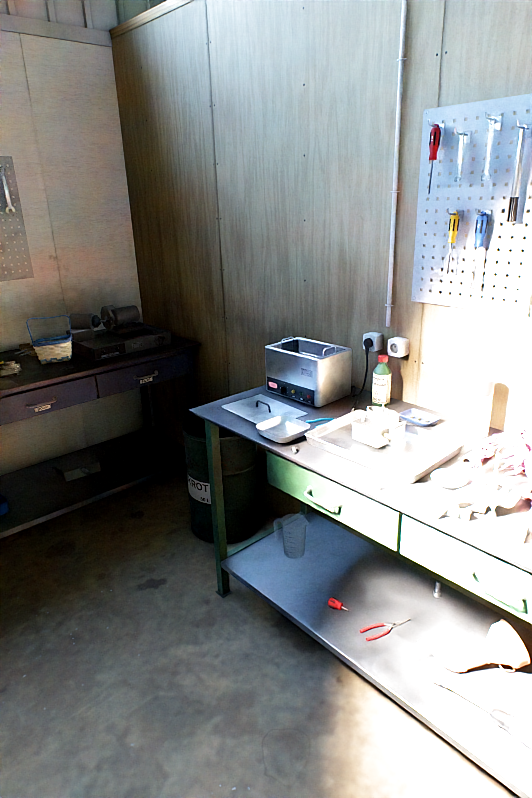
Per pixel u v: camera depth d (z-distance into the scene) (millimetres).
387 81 1839
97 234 3223
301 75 2099
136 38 2821
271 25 2144
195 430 2888
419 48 1728
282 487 1852
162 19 2627
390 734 1790
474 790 1616
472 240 1745
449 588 2158
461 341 1886
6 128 2772
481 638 1914
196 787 1648
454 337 1902
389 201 1954
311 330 2423
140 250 3356
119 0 2980
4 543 2854
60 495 2927
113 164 3183
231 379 2987
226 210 2643
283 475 1830
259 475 3028
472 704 1671
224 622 2280
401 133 1850
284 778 1666
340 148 2052
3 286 2950
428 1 1669
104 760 1736
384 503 1463
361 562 2325
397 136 1844
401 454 1700
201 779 1671
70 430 3421
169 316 3303
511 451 1512
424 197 1830
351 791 1624
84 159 3067
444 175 1758
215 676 2026
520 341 1732
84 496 2910
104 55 2999
